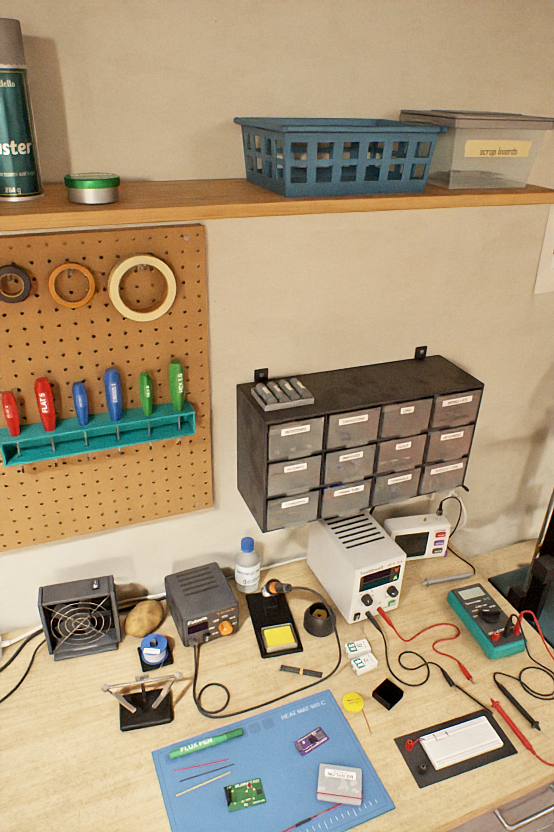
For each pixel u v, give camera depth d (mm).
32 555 1162
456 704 1087
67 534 1139
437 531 1385
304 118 946
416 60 998
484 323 1318
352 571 1175
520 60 1066
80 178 730
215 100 914
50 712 1052
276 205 792
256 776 962
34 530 1109
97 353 1001
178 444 1139
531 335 1388
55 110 842
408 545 1387
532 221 1240
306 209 810
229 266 1044
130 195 810
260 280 1077
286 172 805
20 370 966
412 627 1243
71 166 883
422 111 950
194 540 1295
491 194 908
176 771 965
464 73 1039
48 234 895
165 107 893
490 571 1621
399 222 1127
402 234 1141
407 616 1269
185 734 1025
